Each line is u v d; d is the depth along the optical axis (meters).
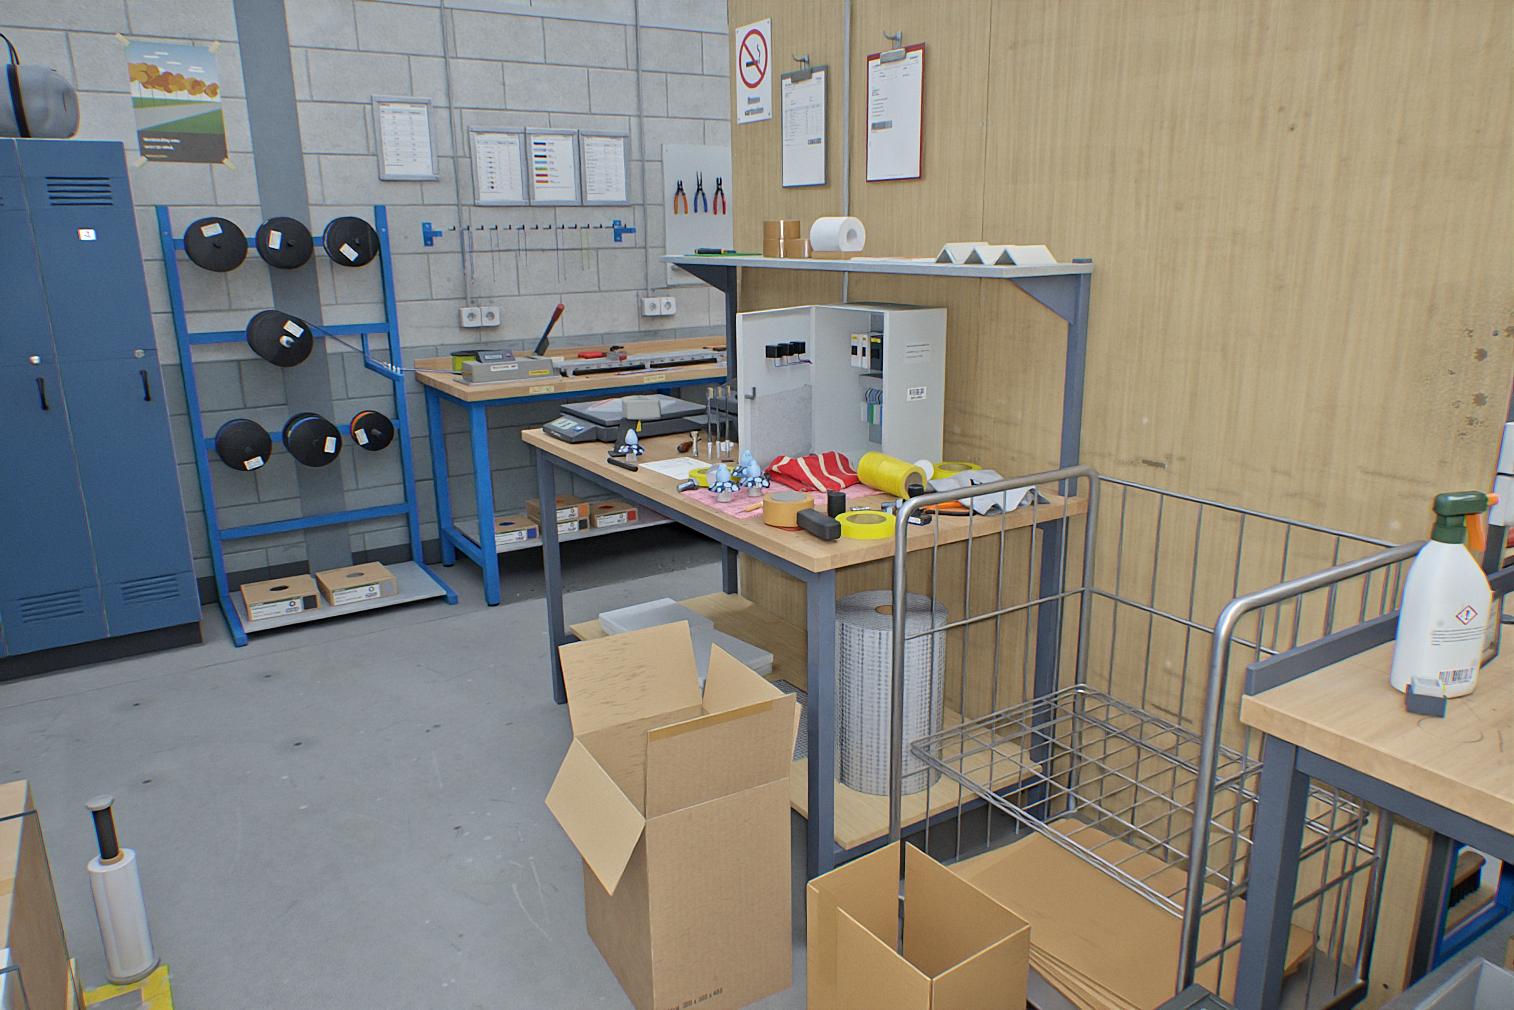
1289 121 1.852
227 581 4.421
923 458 2.594
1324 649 1.432
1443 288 1.684
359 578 4.288
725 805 1.951
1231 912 2.026
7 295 3.398
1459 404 1.690
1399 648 1.356
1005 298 2.487
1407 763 1.198
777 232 2.917
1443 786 1.168
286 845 2.659
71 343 3.518
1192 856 1.511
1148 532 2.242
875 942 1.674
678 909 1.951
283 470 4.445
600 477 2.853
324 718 3.350
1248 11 1.885
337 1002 2.115
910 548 2.076
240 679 3.652
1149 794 2.349
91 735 3.259
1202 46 1.969
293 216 4.254
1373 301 1.779
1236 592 2.085
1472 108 1.611
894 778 2.107
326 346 4.432
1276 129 1.874
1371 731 1.263
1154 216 2.112
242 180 4.136
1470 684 1.343
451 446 4.809
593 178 4.893
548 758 3.076
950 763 2.515
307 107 4.202
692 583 4.565
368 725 3.298
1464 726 1.272
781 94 3.097
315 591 4.141
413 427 4.698
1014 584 2.608
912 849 1.918
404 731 3.255
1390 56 1.698
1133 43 2.092
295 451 4.202
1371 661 1.462
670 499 2.425
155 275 4.048
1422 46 1.656
